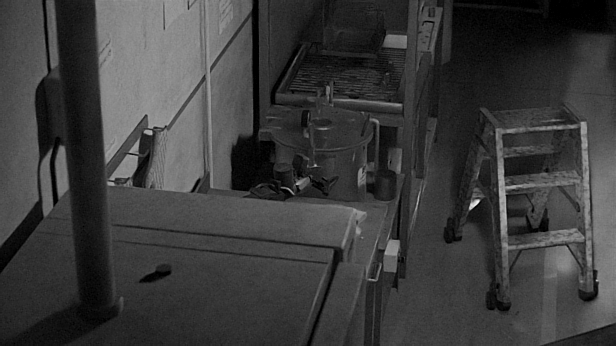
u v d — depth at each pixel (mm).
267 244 2753
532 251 5735
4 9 2688
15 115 2810
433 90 6681
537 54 8088
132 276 2624
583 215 5252
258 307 2518
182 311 2502
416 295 5387
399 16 6096
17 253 2706
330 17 5427
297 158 3939
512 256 5693
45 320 2463
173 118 4129
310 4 6209
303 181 3956
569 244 5794
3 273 2627
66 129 2301
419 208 6120
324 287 2648
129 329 2439
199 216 2869
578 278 5512
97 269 2423
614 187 6336
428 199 6208
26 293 2555
